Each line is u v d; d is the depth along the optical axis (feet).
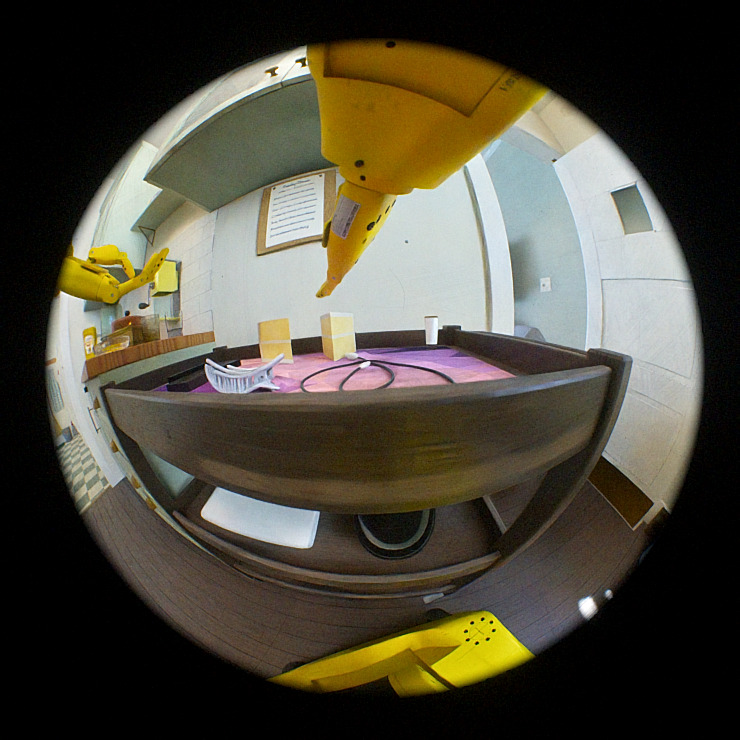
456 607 0.673
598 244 0.999
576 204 1.004
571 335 2.571
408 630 0.339
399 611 0.765
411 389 0.213
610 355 0.190
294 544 0.661
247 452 0.214
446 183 1.174
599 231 0.843
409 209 1.293
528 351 0.578
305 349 1.455
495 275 1.393
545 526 0.313
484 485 0.233
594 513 0.810
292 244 1.344
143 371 0.662
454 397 0.191
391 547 0.669
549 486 0.347
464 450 0.209
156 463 0.629
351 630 0.516
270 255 1.400
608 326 1.316
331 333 0.969
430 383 0.586
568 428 0.211
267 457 0.214
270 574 0.832
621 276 0.772
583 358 0.309
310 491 0.231
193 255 1.277
